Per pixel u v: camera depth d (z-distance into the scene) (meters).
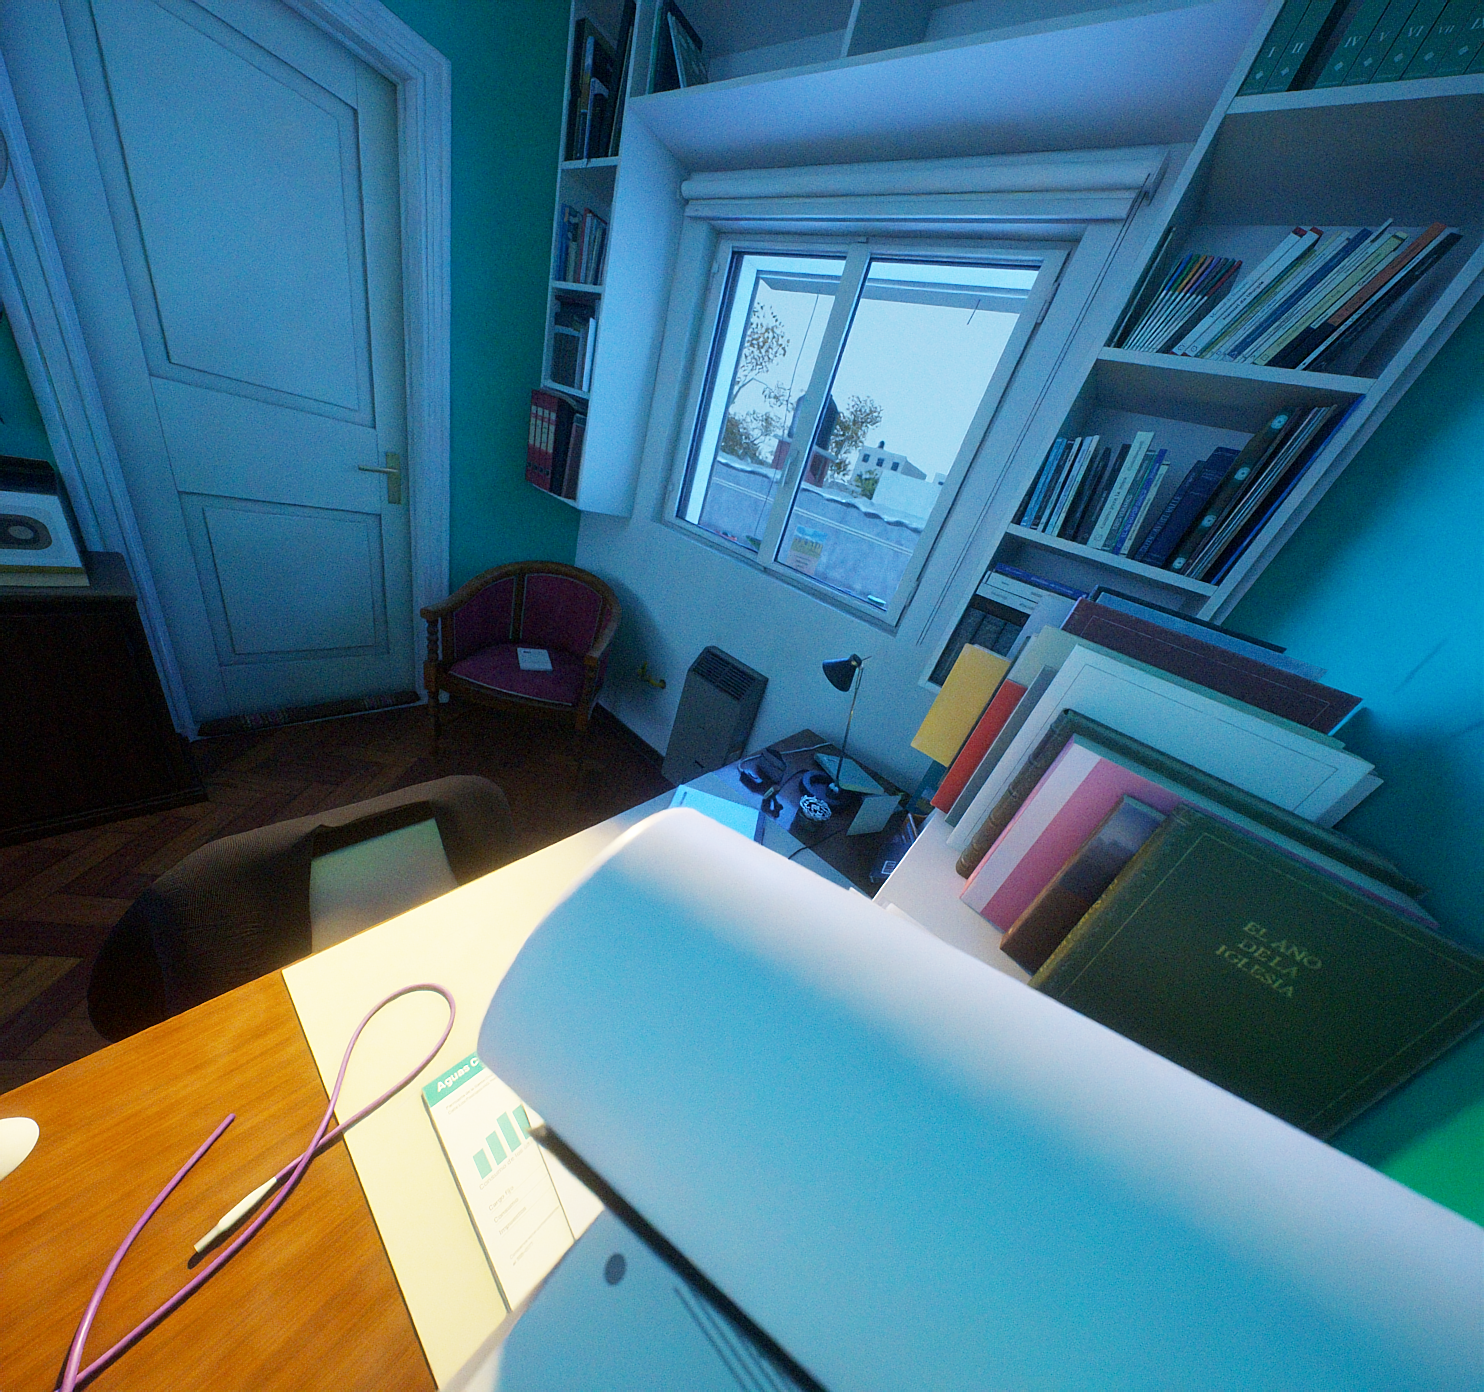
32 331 1.068
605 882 0.132
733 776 1.220
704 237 1.621
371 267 1.482
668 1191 0.102
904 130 1.130
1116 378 0.917
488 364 1.750
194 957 0.587
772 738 1.864
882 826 1.198
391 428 1.709
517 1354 0.109
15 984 0.982
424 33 1.278
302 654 1.849
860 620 1.566
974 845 0.370
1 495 1.024
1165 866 0.242
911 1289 0.085
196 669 1.630
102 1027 0.628
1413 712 0.325
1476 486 0.411
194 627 1.576
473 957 0.641
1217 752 0.296
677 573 2.008
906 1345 0.084
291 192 1.306
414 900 0.790
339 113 1.306
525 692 1.786
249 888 0.619
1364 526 0.568
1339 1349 0.078
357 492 1.725
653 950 0.119
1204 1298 0.081
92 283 1.151
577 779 2.076
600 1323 0.116
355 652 1.985
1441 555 0.399
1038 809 0.311
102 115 1.069
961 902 0.352
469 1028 0.569
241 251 1.291
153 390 1.291
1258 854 0.222
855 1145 0.095
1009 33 0.855
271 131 1.237
